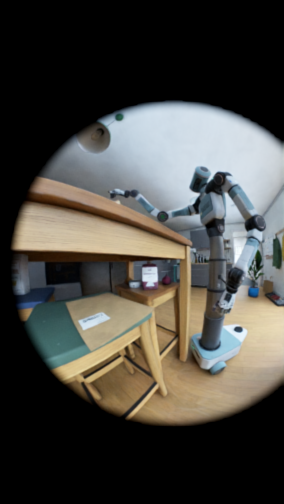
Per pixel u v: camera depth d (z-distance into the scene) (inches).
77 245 4.70
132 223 8.74
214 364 16.84
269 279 77.49
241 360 17.50
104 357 4.69
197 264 125.74
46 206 2.11
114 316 7.81
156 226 11.25
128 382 12.38
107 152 21.11
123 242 8.44
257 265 68.01
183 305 22.49
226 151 23.73
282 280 51.57
